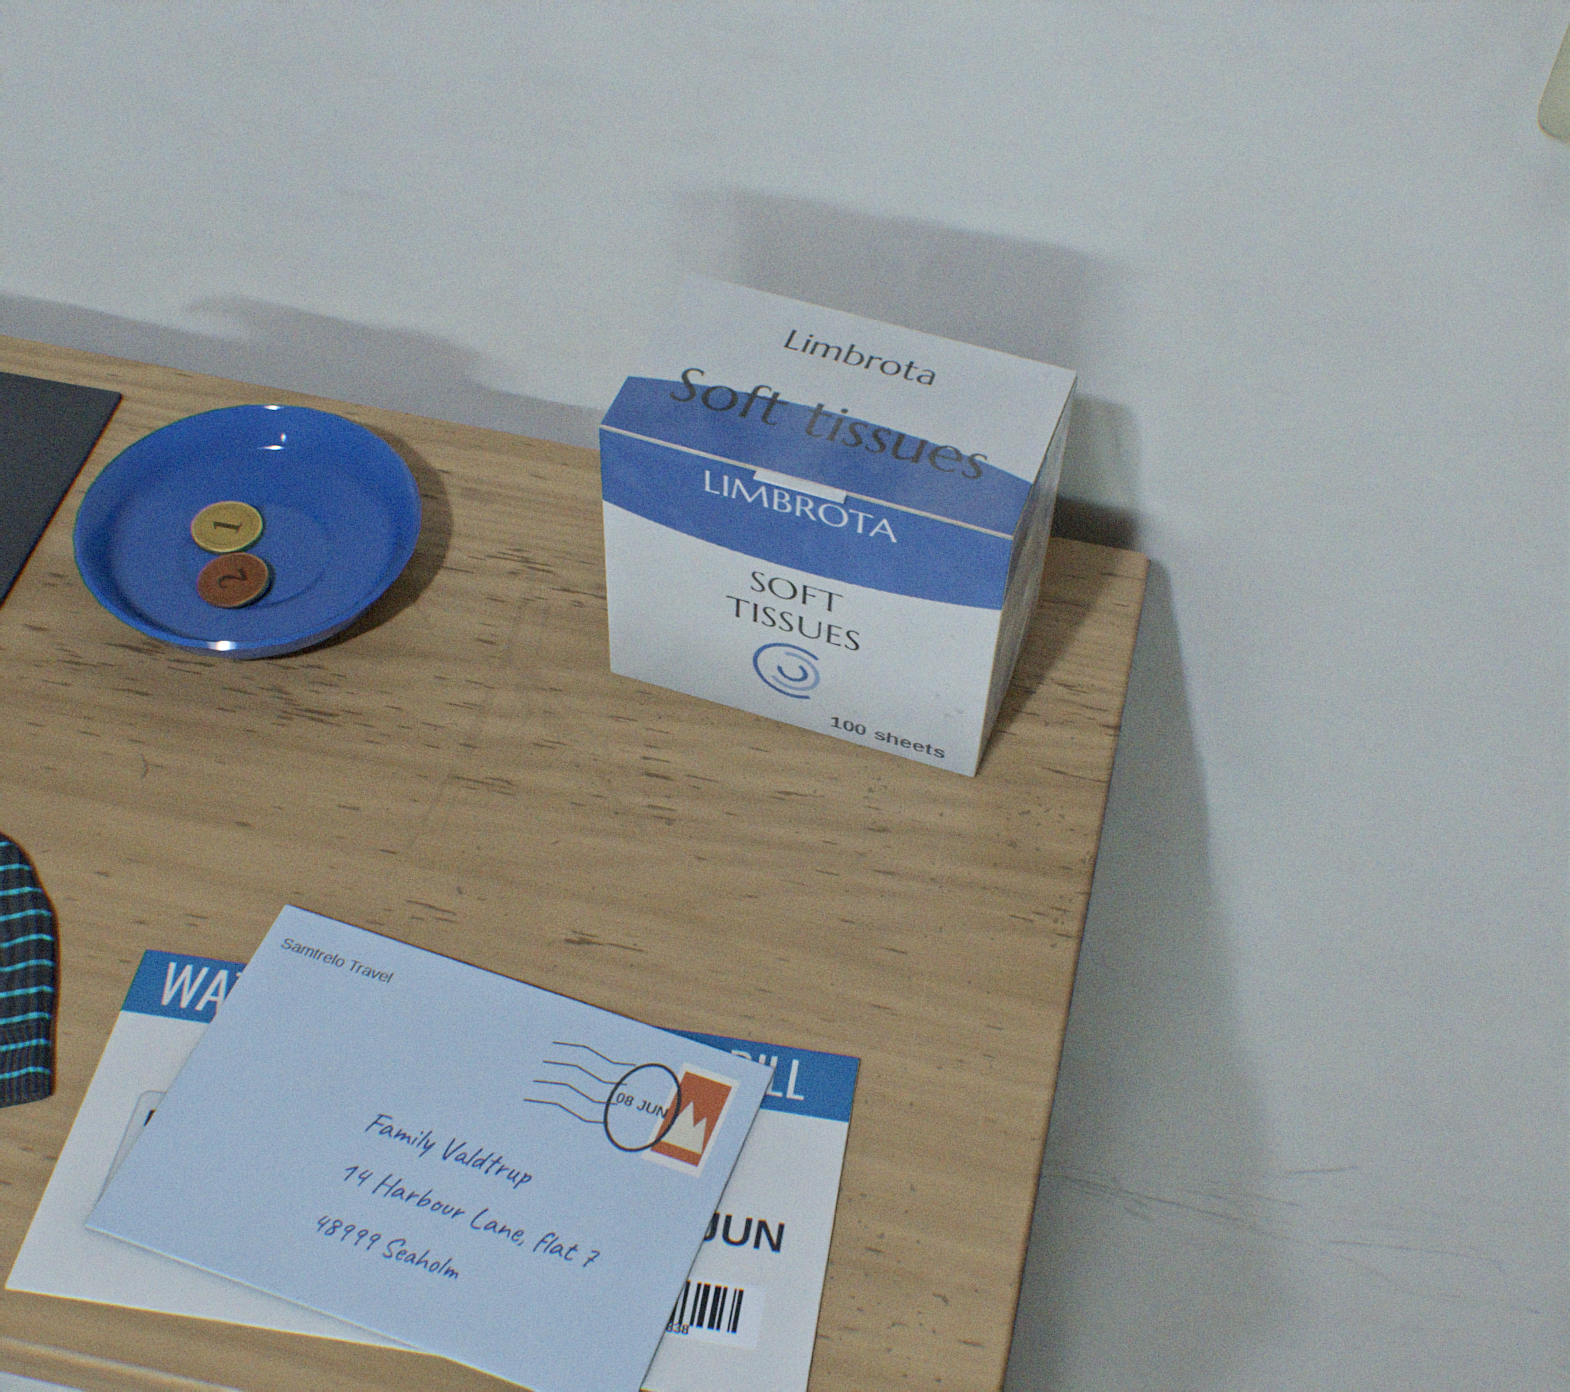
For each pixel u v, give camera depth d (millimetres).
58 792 732
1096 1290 1329
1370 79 675
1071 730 763
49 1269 627
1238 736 918
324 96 770
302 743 748
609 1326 620
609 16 718
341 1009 679
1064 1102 1173
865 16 697
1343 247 723
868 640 713
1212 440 798
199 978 687
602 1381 610
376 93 764
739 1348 620
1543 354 738
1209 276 743
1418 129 684
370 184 796
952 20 691
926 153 731
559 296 816
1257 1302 1293
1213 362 771
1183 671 895
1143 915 1029
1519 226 703
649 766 747
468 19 732
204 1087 661
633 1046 675
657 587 728
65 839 720
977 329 783
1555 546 800
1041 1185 1247
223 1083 662
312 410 811
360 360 865
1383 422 774
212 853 719
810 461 672
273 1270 627
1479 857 942
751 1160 655
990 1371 621
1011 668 764
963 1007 693
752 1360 618
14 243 859
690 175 760
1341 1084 1099
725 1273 633
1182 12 672
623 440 681
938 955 704
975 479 670
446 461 832
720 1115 661
